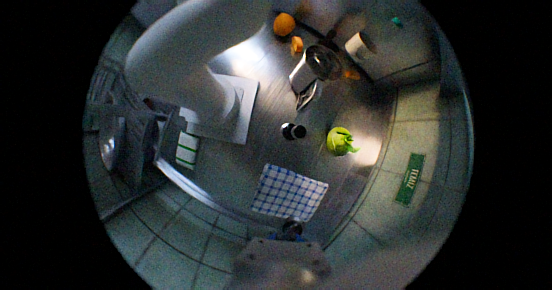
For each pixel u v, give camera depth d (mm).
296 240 147
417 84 203
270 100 341
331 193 398
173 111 279
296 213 365
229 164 328
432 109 136
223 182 326
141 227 123
